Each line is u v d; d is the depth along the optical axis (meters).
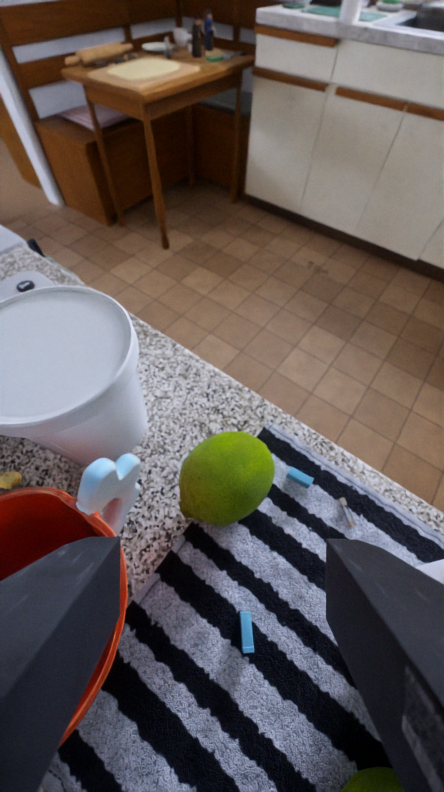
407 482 1.139
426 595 0.066
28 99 1.670
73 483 0.225
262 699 0.163
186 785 0.146
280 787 0.146
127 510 0.196
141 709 0.159
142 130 1.834
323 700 0.163
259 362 1.430
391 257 1.854
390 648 0.056
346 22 1.270
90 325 0.177
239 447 0.181
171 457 0.238
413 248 1.691
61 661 0.058
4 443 0.241
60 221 2.034
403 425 1.268
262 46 1.494
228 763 0.150
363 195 1.665
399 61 1.253
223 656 0.171
